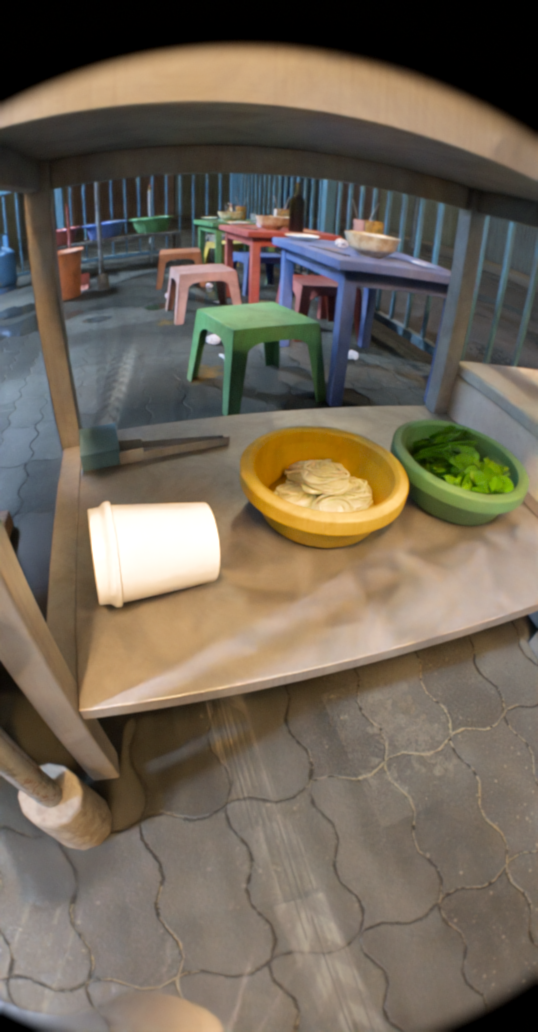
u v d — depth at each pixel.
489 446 0.680
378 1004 0.321
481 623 0.501
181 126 0.321
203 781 0.555
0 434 1.203
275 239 1.394
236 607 0.514
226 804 0.533
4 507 0.953
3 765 0.316
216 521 0.617
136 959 0.370
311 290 1.635
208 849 0.487
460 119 0.131
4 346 1.873
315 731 0.611
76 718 0.414
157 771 0.562
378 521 0.526
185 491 0.663
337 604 0.519
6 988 0.304
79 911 0.409
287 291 1.534
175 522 0.469
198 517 0.481
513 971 0.318
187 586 0.499
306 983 0.353
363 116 0.132
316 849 0.487
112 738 0.593
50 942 0.369
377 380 1.497
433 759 0.572
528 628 0.736
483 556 0.581
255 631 0.491
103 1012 0.307
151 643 0.476
